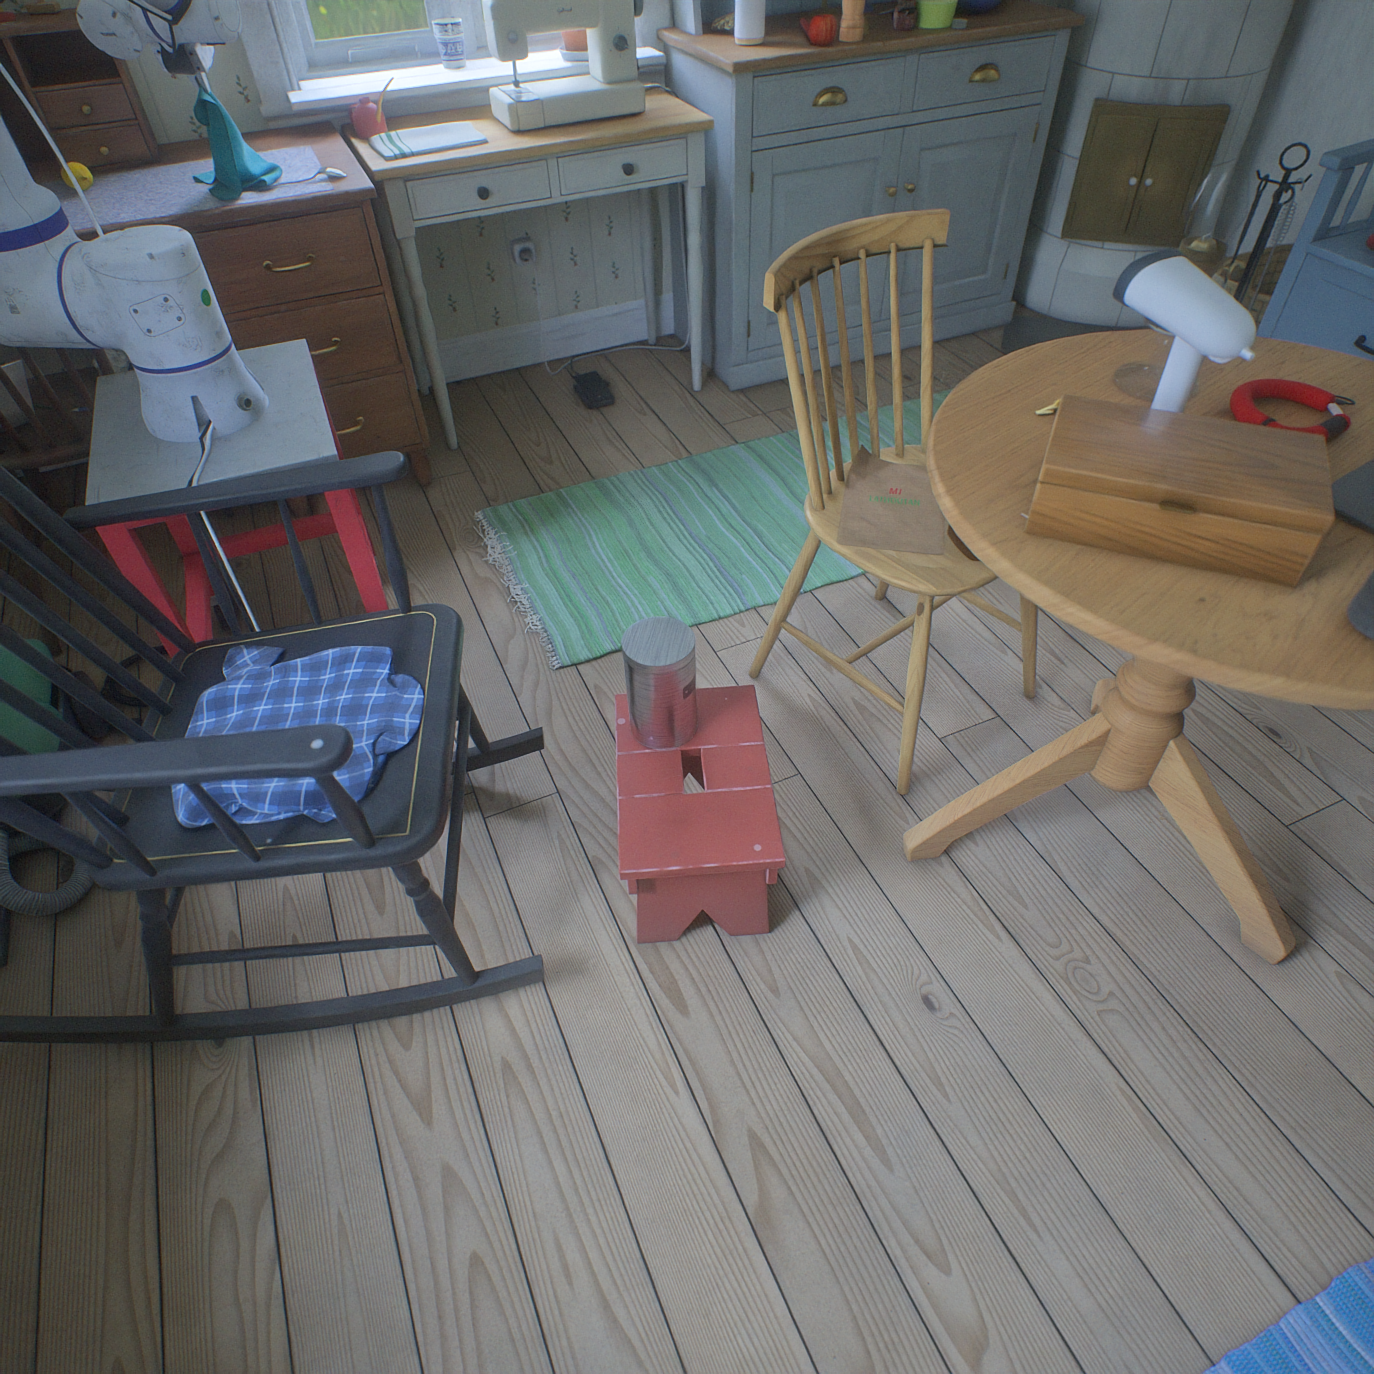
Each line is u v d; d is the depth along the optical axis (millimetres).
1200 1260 1181
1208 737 1805
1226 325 1040
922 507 1608
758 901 1452
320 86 2317
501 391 2882
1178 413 1060
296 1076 1377
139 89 2181
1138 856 1614
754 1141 1296
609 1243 1211
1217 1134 1288
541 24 2169
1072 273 3042
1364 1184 1239
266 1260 1208
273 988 1478
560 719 1882
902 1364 1113
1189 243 1185
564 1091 1352
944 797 1716
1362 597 911
